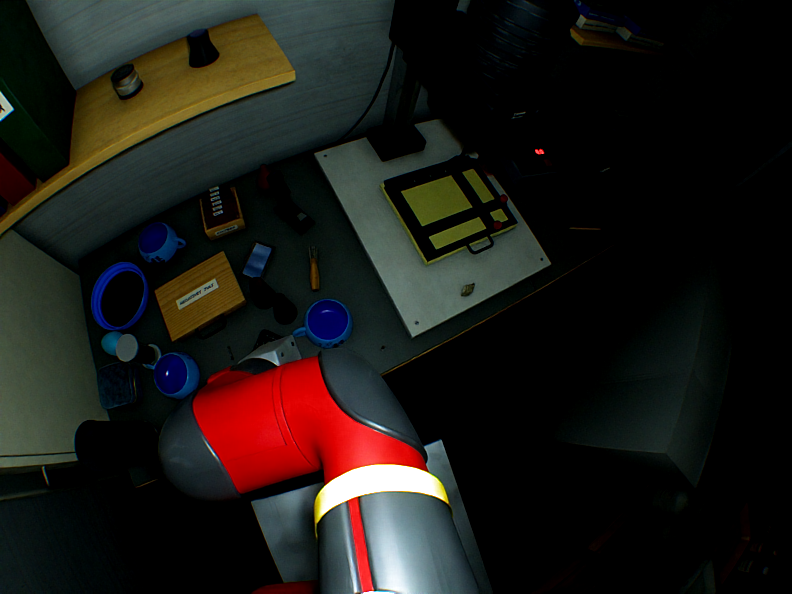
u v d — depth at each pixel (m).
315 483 0.660
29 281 0.518
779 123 0.637
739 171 0.940
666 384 1.131
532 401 1.724
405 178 0.868
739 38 0.599
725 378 1.085
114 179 0.616
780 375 1.016
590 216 0.999
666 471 1.000
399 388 1.660
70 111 0.344
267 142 0.813
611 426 1.296
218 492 0.215
